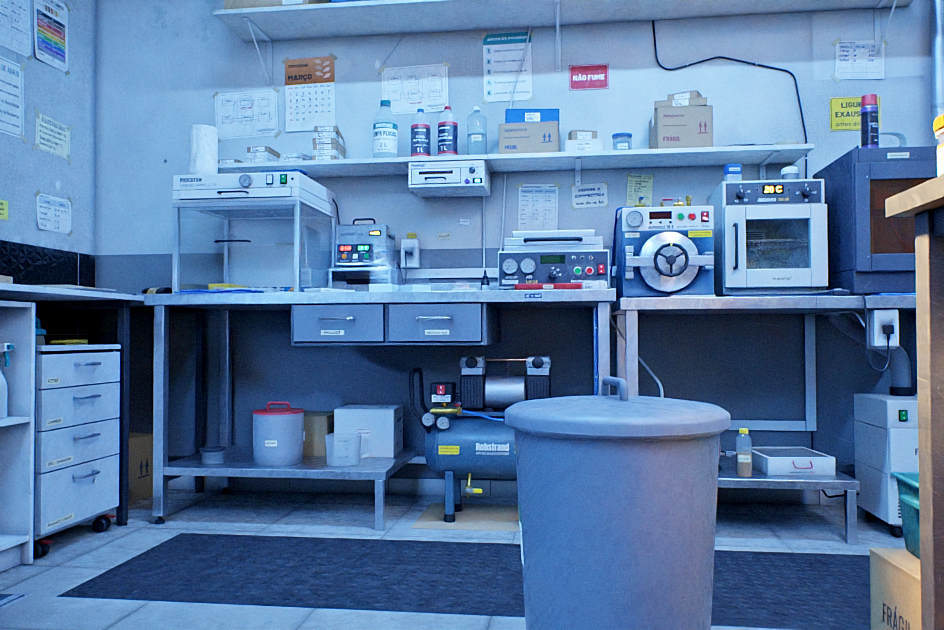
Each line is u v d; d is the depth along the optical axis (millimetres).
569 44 3184
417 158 3000
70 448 2417
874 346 2419
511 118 3019
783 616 1809
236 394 3337
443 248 3234
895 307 2396
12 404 2267
